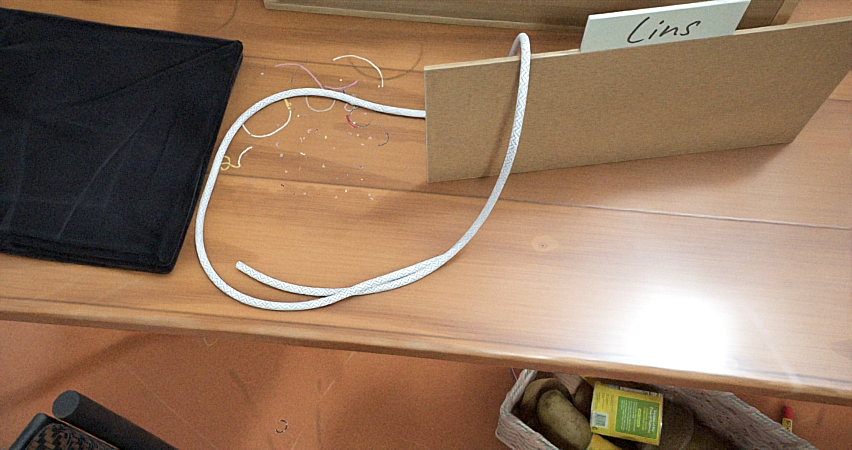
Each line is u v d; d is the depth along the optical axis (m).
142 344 1.304
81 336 1.312
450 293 0.526
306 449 1.223
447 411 1.245
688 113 0.521
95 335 1.313
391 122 0.589
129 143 0.559
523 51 0.441
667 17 0.428
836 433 1.226
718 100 0.511
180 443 1.231
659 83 0.484
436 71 0.445
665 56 0.460
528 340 0.510
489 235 0.545
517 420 1.073
